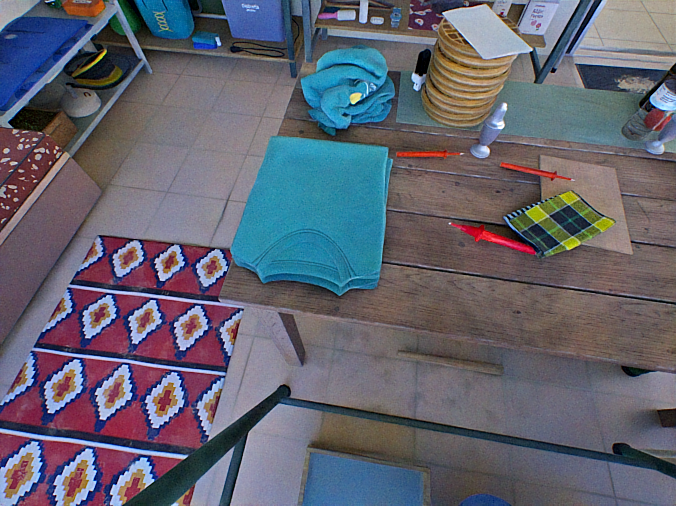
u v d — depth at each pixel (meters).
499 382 1.226
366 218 0.632
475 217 0.680
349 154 0.717
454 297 0.591
